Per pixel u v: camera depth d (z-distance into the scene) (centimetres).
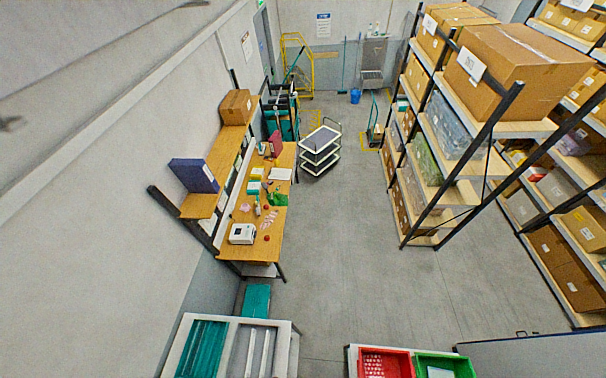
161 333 146.8
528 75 125.2
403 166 297.4
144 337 132.8
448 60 207.6
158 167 141.7
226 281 244.0
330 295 265.6
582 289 219.4
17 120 33.7
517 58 126.5
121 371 117.9
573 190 231.4
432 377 164.1
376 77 555.9
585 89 220.3
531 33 149.0
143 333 132.0
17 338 77.5
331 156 403.9
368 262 287.7
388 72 551.1
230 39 244.1
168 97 149.7
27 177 76.6
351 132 470.6
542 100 135.9
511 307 242.9
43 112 83.6
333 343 234.7
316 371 221.0
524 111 142.5
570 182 235.4
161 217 145.1
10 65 35.4
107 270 109.4
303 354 230.7
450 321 239.0
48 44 40.2
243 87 284.7
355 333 238.9
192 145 177.6
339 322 246.7
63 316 91.1
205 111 195.9
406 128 283.6
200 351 146.7
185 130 168.4
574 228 228.1
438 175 214.2
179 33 159.7
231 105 211.2
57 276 88.8
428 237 290.8
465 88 165.3
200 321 158.4
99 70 103.9
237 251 215.7
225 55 226.6
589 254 215.8
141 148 128.4
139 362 129.5
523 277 261.4
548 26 256.3
